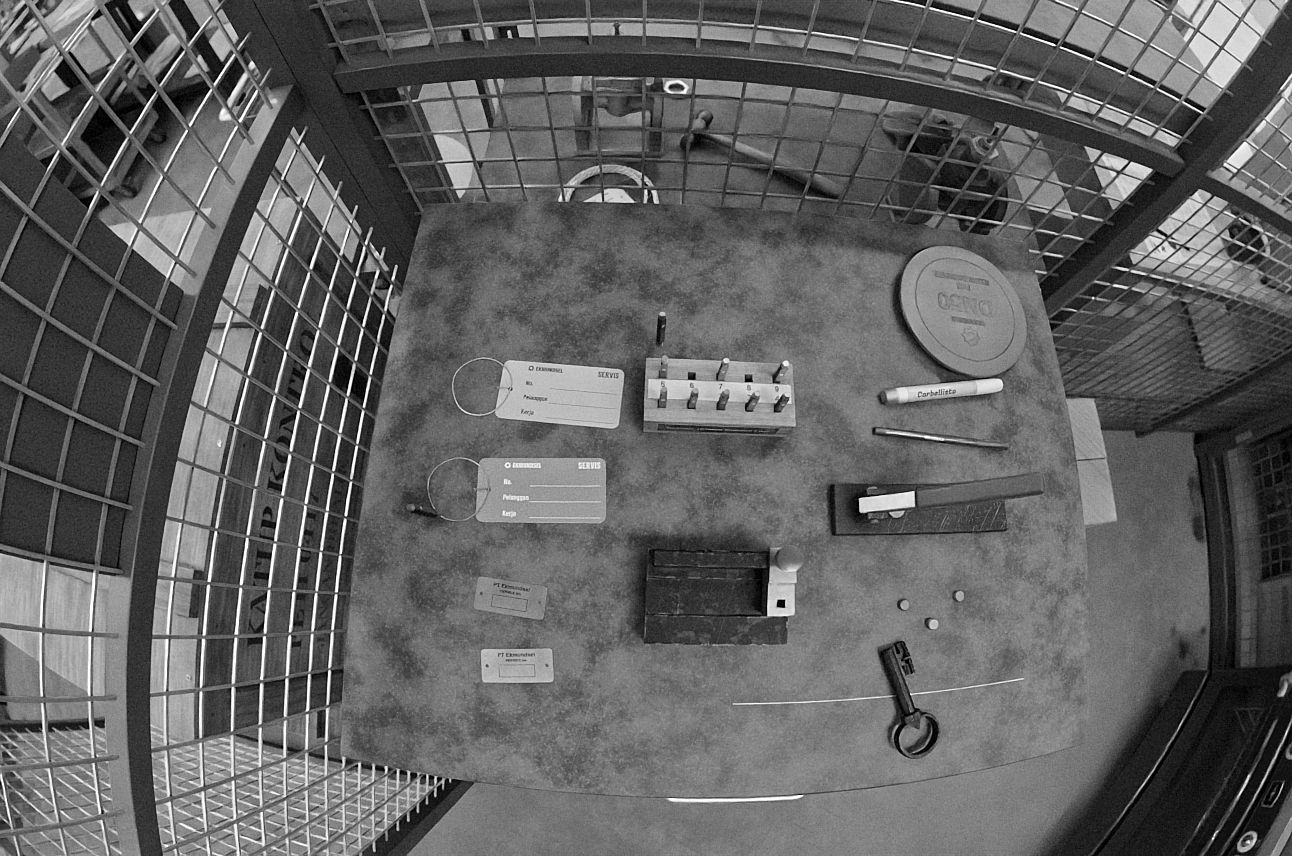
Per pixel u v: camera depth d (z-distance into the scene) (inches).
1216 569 50.13
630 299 22.67
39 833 36.01
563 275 23.07
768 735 17.17
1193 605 50.53
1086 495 35.20
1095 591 52.46
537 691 17.75
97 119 75.27
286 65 17.38
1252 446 52.10
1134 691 47.70
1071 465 20.14
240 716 26.74
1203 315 54.98
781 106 41.71
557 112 41.42
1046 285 30.78
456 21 18.40
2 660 46.37
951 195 31.94
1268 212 17.70
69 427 10.37
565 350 21.93
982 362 21.08
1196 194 31.37
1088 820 38.57
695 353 21.86
